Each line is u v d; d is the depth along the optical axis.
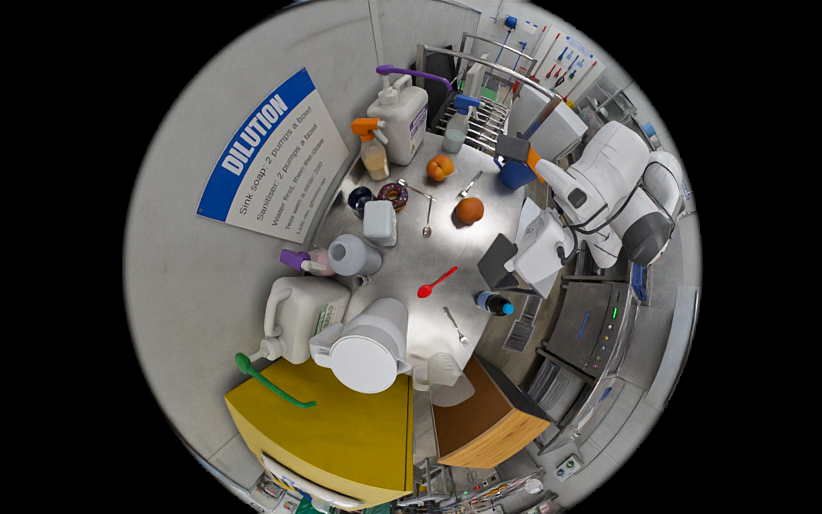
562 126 0.586
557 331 1.123
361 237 0.493
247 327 0.229
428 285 0.482
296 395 0.255
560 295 1.341
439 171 0.434
